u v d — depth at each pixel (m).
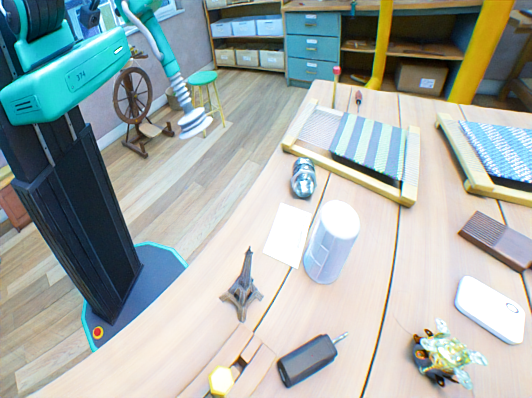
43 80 0.341
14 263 1.630
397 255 0.173
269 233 0.352
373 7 0.889
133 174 1.988
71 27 0.591
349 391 0.120
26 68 0.395
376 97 0.412
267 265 0.310
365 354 0.133
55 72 0.350
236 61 2.814
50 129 0.567
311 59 1.620
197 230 1.270
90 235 0.688
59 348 0.983
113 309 0.800
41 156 0.546
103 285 0.754
